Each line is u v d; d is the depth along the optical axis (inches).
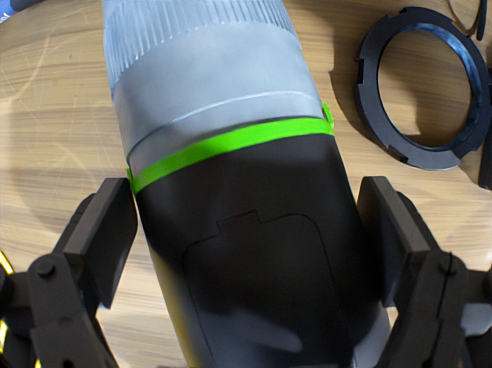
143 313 7.90
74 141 7.47
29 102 7.38
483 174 7.10
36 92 7.35
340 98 7.25
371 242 3.75
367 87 6.75
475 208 7.46
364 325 3.01
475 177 7.37
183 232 3.08
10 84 7.33
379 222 3.53
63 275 2.48
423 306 2.23
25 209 7.69
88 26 7.15
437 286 2.38
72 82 7.31
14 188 7.63
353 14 7.03
